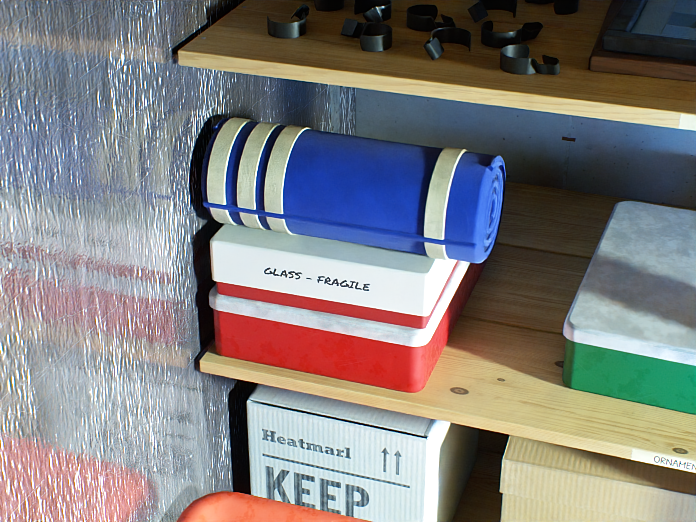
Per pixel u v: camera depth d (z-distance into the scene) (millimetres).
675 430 1508
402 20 1520
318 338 1577
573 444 1505
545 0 1571
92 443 1403
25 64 1150
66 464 1352
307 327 1574
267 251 1539
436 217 1440
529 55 1412
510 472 1721
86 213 1305
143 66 1374
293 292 1556
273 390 1780
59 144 1230
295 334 1586
